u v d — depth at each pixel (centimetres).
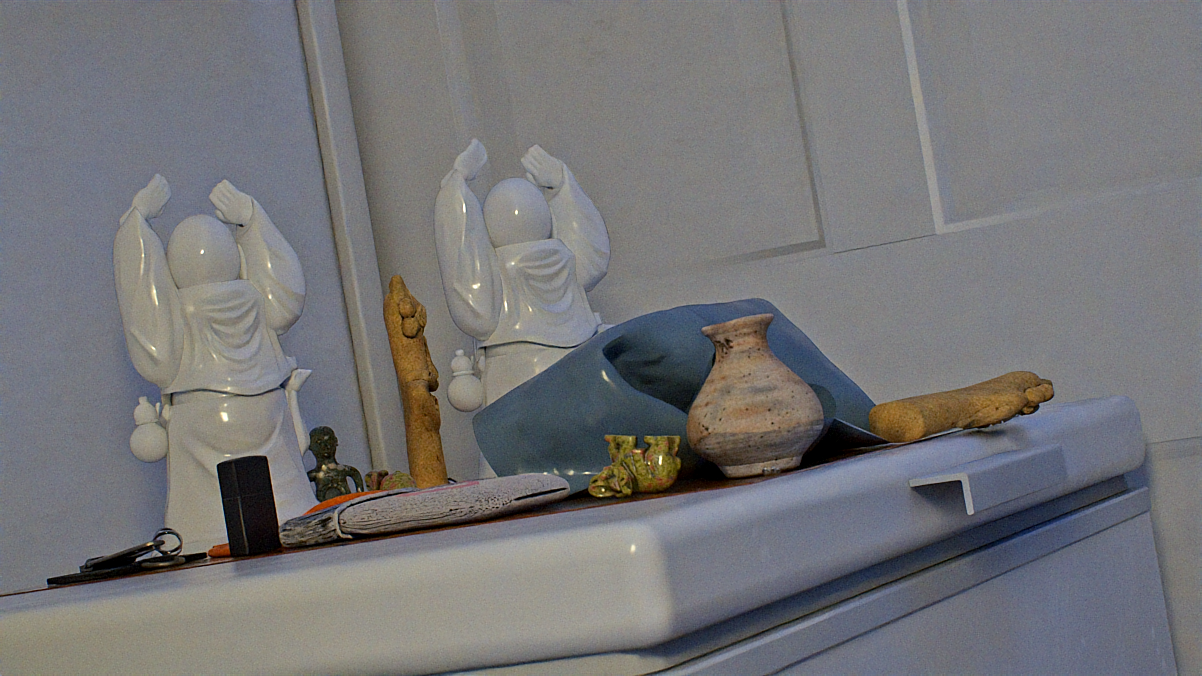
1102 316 216.7
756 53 229.1
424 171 242.5
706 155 231.1
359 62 244.8
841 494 145.1
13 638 136.4
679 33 231.6
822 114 226.1
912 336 223.6
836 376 173.7
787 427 149.0
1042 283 218.7
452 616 126.4
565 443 167.7
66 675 135.1
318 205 239.1
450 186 189.6
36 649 135.8
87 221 207.7
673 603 123.5
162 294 178.9
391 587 127.6
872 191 224.5
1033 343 219.2
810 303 227.3
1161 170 215.2
